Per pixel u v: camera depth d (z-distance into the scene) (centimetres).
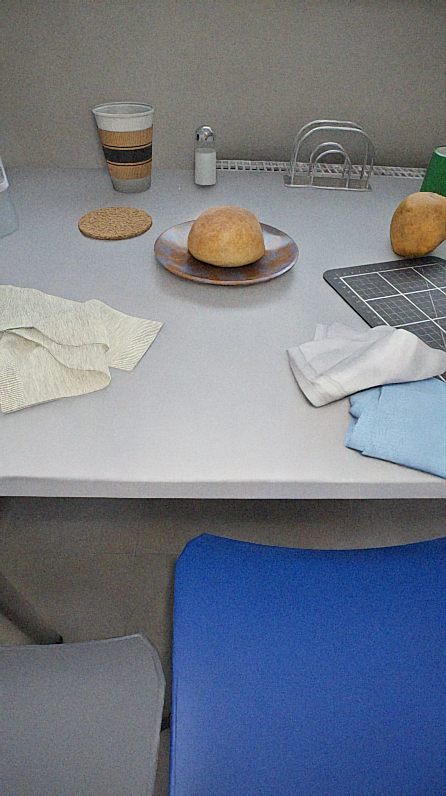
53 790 36.1
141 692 40.8
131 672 42.4
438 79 74.7
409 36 70.1
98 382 33.9
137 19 68.3
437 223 47.8
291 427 31.5
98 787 35.9
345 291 45.1
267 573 51.4
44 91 75.5
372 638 47.0
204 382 34.7
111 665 43.3
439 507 110.2
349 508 109.4
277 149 83.5
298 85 75.6
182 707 40.1
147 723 38.7
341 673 44.5
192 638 44.5
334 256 51.5
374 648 46.3
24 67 72.7
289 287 45.9
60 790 36.1
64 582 93.6
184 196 64.4
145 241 52.9
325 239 55.0
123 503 108.5
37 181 68.0
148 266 48.3
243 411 32.5
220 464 28.9
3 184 49.9
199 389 34.1
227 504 109.3
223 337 39.1
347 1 66.8
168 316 41.3
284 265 46.1
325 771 38.6
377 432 28.3
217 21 68.7
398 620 48.4
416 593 50.4
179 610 46.1
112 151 60.0
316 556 54.5
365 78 74.7
